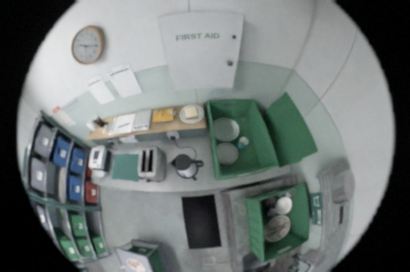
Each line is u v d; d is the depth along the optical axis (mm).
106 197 1414
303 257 235
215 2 286
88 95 633
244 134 1037
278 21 339
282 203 690
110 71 535
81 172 1088
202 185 833
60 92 425
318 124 540
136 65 572
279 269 357
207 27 339
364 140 168
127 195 1495
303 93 636
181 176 850
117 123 902
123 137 872
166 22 292
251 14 337
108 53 419
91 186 1235
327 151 463
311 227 417
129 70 582
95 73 497
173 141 1022
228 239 1054
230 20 307
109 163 882
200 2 284
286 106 840
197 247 1113
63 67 273
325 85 410
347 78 220
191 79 599
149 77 682
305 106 644
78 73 414
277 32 414
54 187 530
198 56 474
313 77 491
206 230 1274
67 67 303
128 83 672
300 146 699
